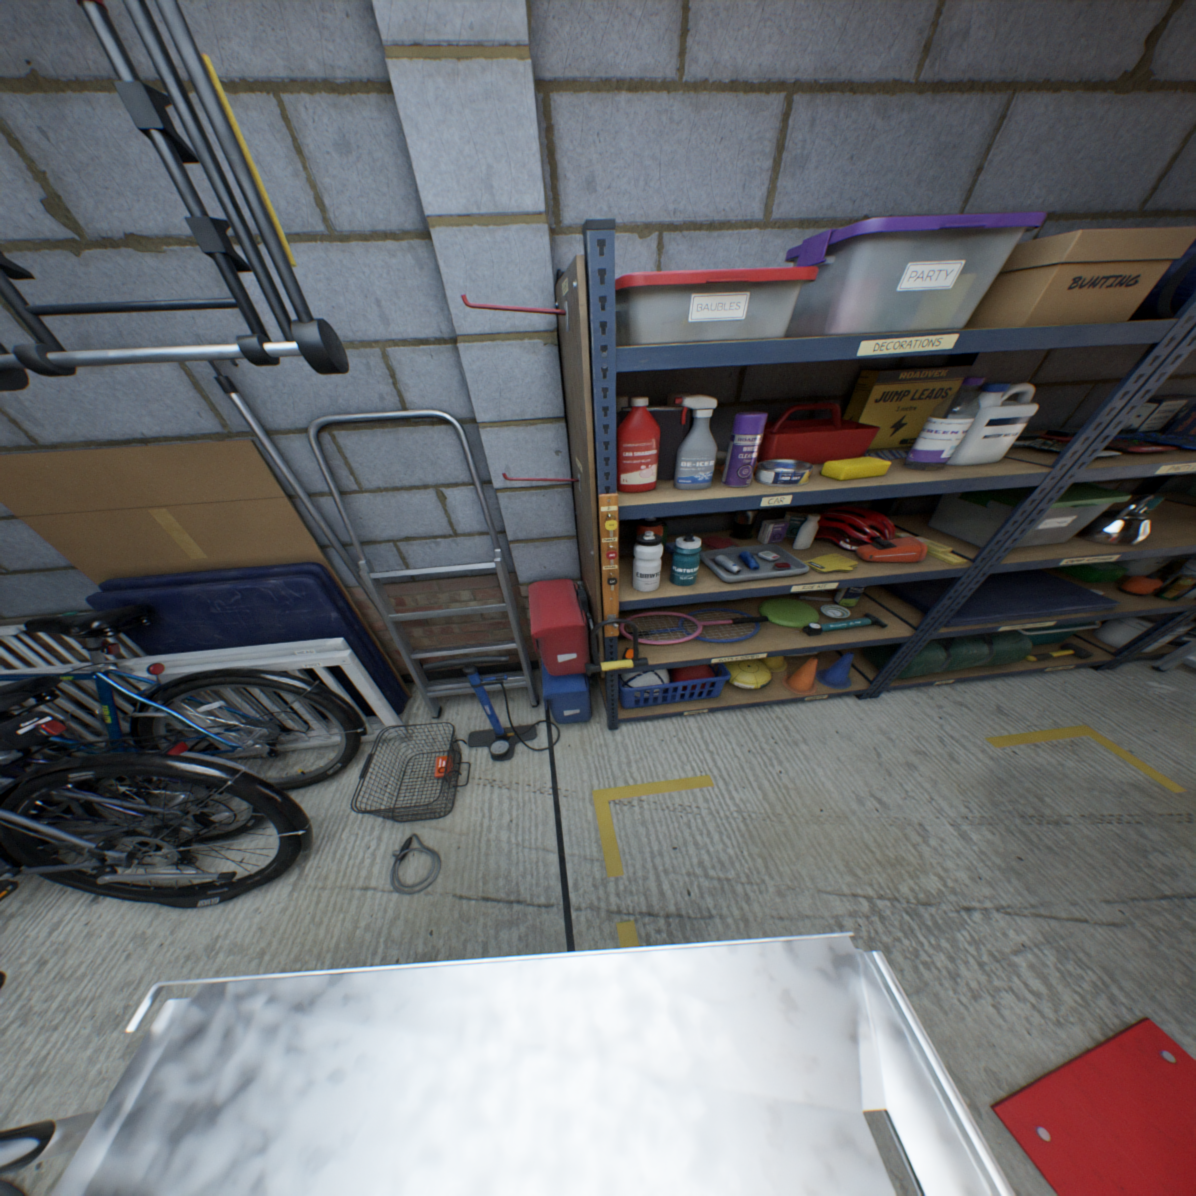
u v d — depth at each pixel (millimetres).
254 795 1037
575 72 708
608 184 812
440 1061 391
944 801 1336
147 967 1054
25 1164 338
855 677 1725
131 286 834
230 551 1264
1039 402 1278
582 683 1469
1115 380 1255
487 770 1509
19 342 876
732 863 1205
